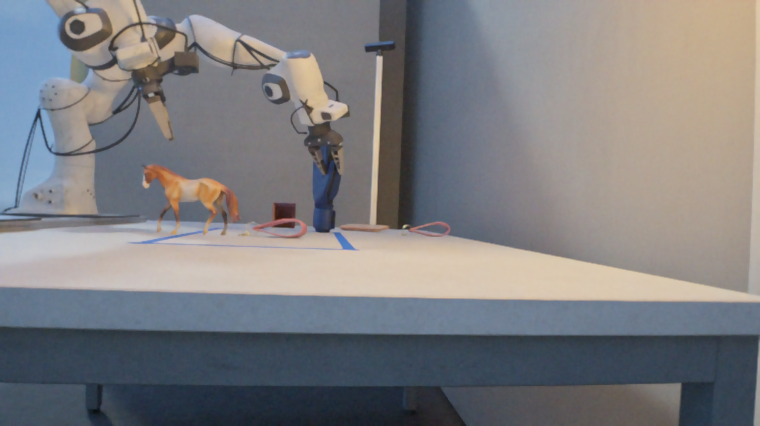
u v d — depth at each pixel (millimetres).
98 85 1449
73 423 1758
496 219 1655
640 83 917
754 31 666
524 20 1477
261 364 396
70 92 1356
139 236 970
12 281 379
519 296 416
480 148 1852
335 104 1295
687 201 786
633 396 899
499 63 1681
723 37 721
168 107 2806
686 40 799
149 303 376
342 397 2153
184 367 389
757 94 659
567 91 1199
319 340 402
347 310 394
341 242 1045
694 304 431
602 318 420
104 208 2766
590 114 1091
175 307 379
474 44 1973
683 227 793
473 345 417
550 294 433
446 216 2310
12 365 374
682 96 805
